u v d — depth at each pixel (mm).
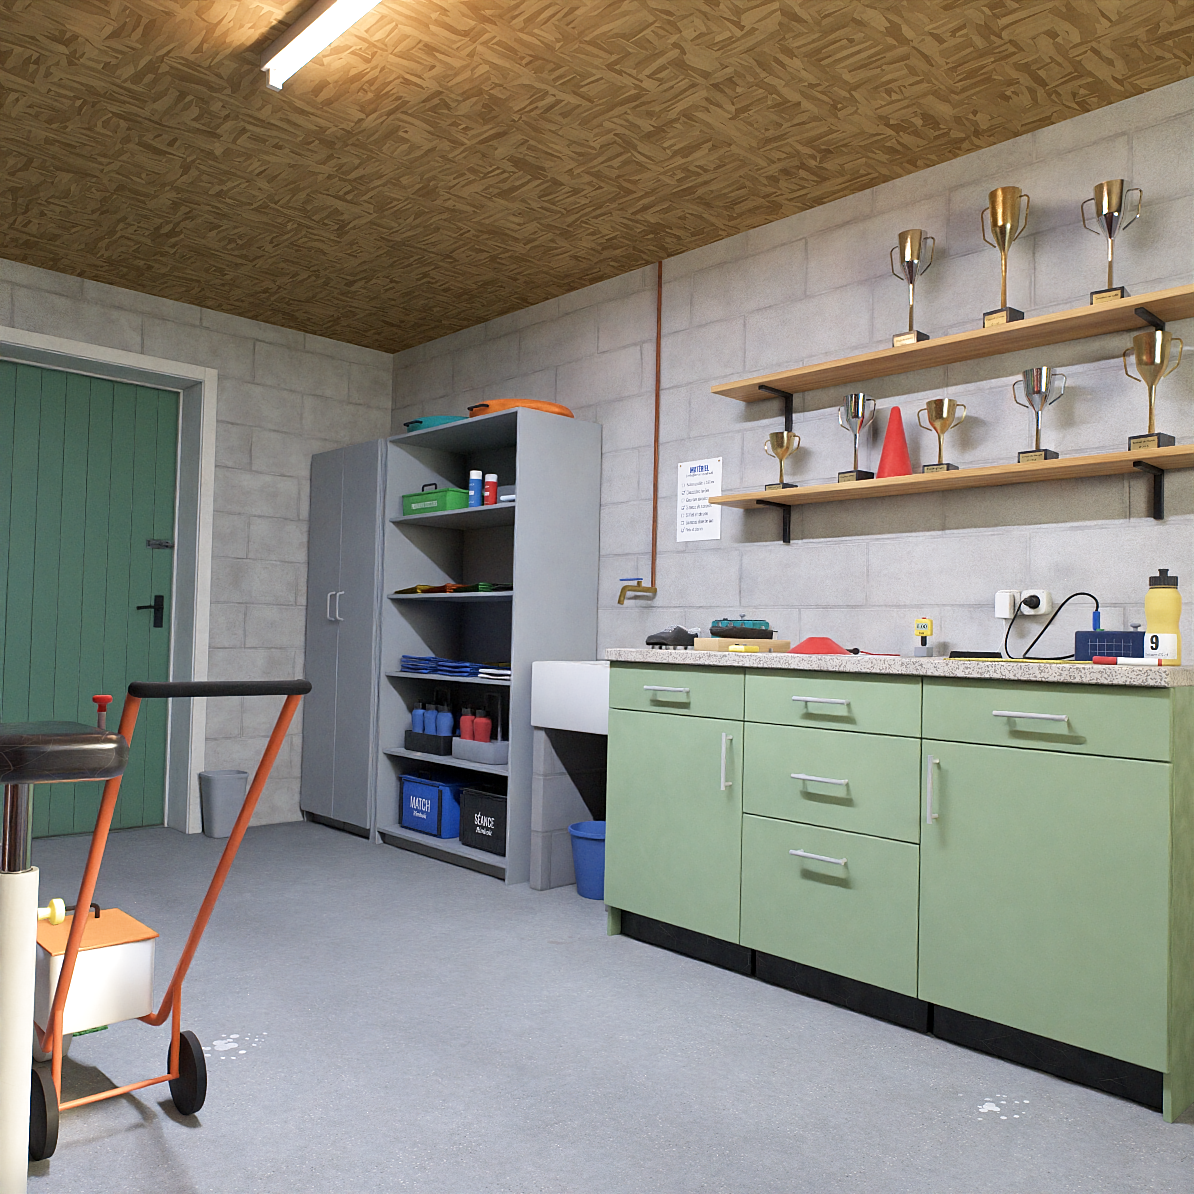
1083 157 2740
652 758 3000
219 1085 2044
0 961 1240
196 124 2920
